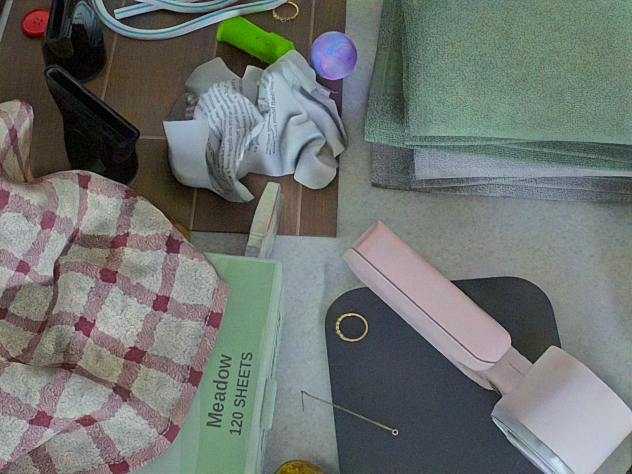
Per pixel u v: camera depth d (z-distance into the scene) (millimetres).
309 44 876
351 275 756
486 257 771
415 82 750
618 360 728
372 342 723
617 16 799
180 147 764
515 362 659
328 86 852
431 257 769
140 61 857
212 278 653
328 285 751
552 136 748
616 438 630
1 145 641
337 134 803
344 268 759
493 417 646
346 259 713
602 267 771
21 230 616
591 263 773
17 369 587
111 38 869
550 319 740
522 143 765
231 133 776
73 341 611
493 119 744
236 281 673
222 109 786
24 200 614
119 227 678
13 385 582
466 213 792
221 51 867
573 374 629
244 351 646
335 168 805
